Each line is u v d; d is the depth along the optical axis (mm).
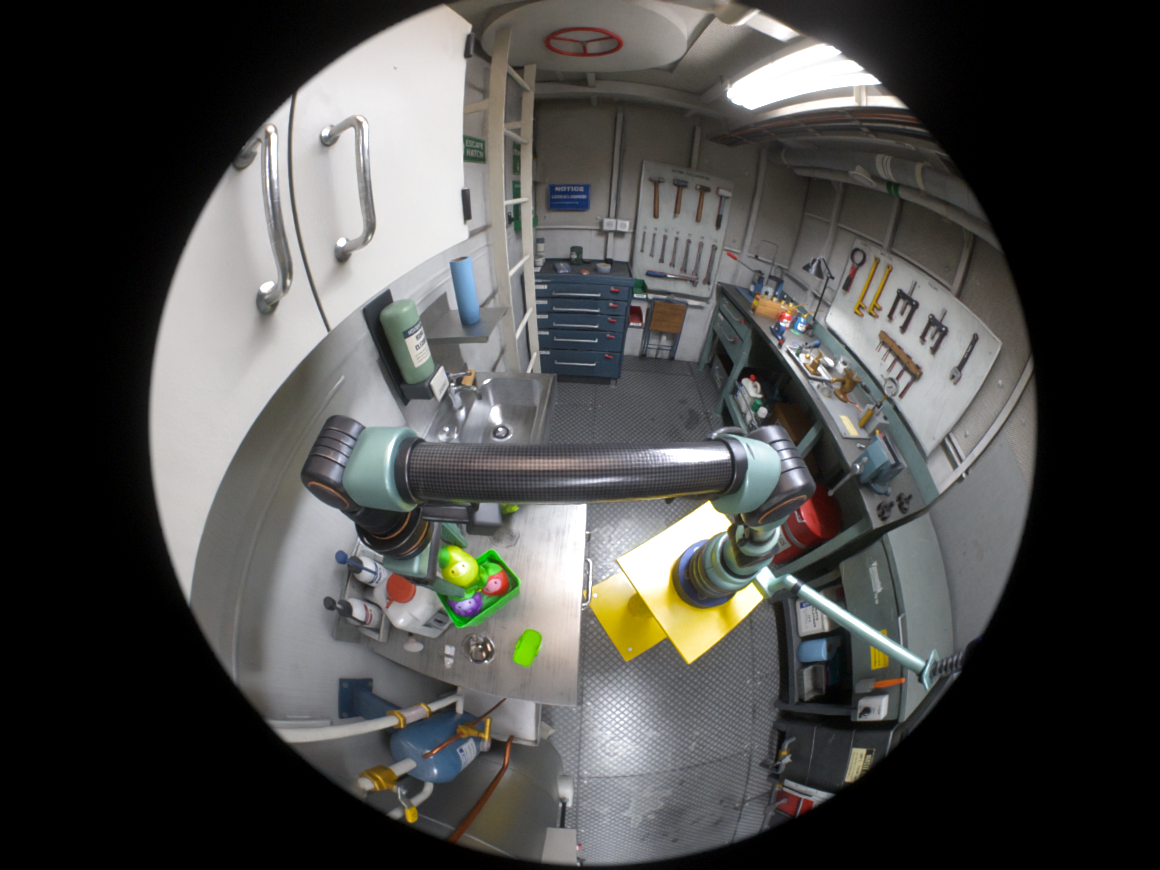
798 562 942
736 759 461
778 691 732
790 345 1289
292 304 85
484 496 125
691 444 149
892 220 532
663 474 136
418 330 521
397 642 347
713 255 1742
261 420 197
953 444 440
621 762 556
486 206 869
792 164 854
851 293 1046
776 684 768
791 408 1609
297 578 223
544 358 2076
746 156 1129
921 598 287
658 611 530
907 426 769
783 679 779
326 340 333
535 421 861
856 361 1113
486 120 558
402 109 81
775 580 401
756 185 1289
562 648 405
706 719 704
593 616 1150
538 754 418
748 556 330
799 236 1503
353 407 437
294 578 216
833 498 1071
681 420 2085
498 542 549
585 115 1044
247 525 144
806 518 1017
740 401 1834
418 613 292
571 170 1392
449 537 287
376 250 150
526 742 421
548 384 983
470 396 926
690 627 497
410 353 527
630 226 1716
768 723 593
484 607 295
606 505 1586
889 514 532
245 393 60
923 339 558
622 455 137
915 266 528
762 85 242
